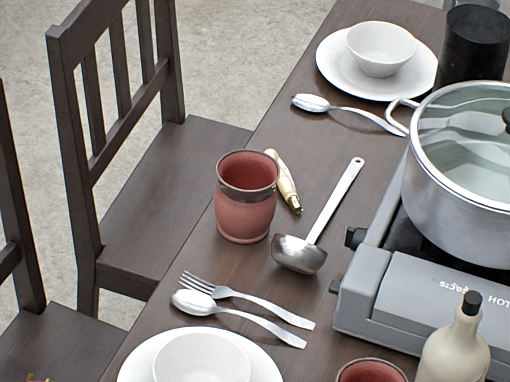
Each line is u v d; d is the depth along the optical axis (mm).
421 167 1496
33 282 1919
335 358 1536
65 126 1883
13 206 1814
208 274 1628
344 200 1751
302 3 3461
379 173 1798
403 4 2133
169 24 2183
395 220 1642
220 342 1473
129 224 2117
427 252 1601
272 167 1646
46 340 1915
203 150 2272
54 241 2709
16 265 1879
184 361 1476
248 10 3417
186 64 3214
